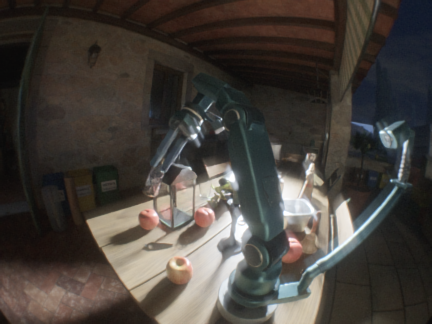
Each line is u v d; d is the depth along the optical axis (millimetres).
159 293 291
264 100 5671
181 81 3370
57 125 1446
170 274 320
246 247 237
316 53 2027
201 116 399
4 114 3167
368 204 2232
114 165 2317
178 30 2421
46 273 523
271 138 5691
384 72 14288
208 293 314
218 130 381
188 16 1865
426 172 1373
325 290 801
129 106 2375
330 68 2326
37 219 934
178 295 296
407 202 1906
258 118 263
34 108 1085
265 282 216
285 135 5373
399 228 1221
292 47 2167
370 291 579
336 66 1730
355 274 850
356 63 767
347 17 671
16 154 3262
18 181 1588
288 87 4966
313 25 1238
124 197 2242
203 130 4039
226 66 4382
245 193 243
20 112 672
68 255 855
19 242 557
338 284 815
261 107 5775
